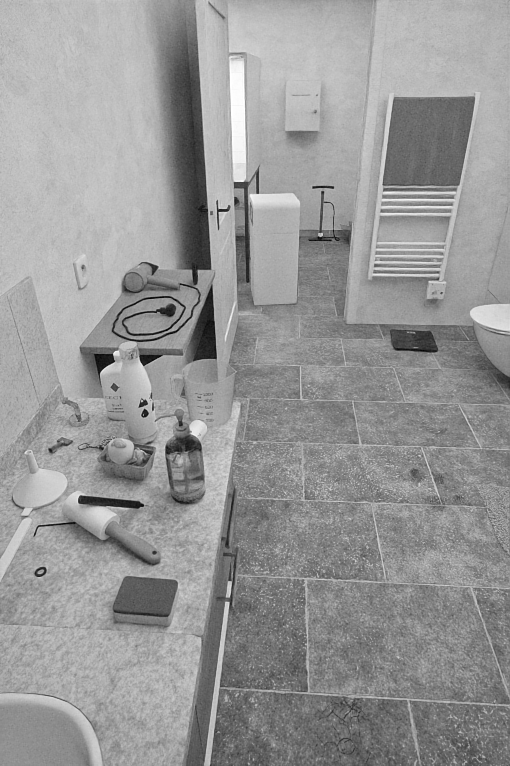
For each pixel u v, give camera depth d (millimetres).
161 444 1174
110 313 1684
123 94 1809
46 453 1150
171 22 2490
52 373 1287
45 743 714
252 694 1494
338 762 1343
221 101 2660
